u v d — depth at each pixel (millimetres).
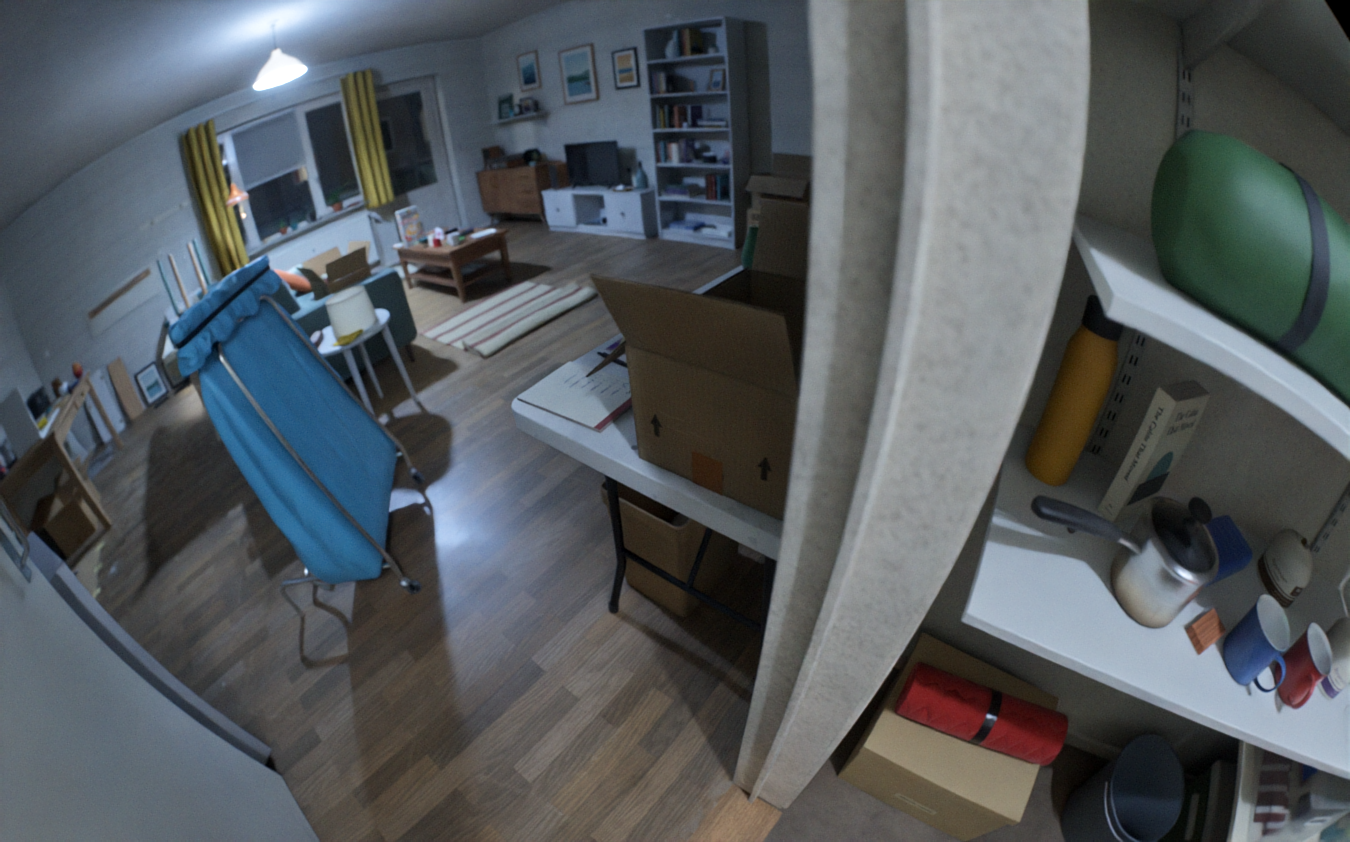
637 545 1259
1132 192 369
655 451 715
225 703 1071
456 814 915
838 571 363
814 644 436
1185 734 553
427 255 3509
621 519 1233
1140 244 347
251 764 799
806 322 293
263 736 1009
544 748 1064
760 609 1346
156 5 677
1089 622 374
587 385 915
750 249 1286
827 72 196
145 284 2726
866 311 263
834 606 389
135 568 1514
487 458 1989
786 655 514
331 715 1101
